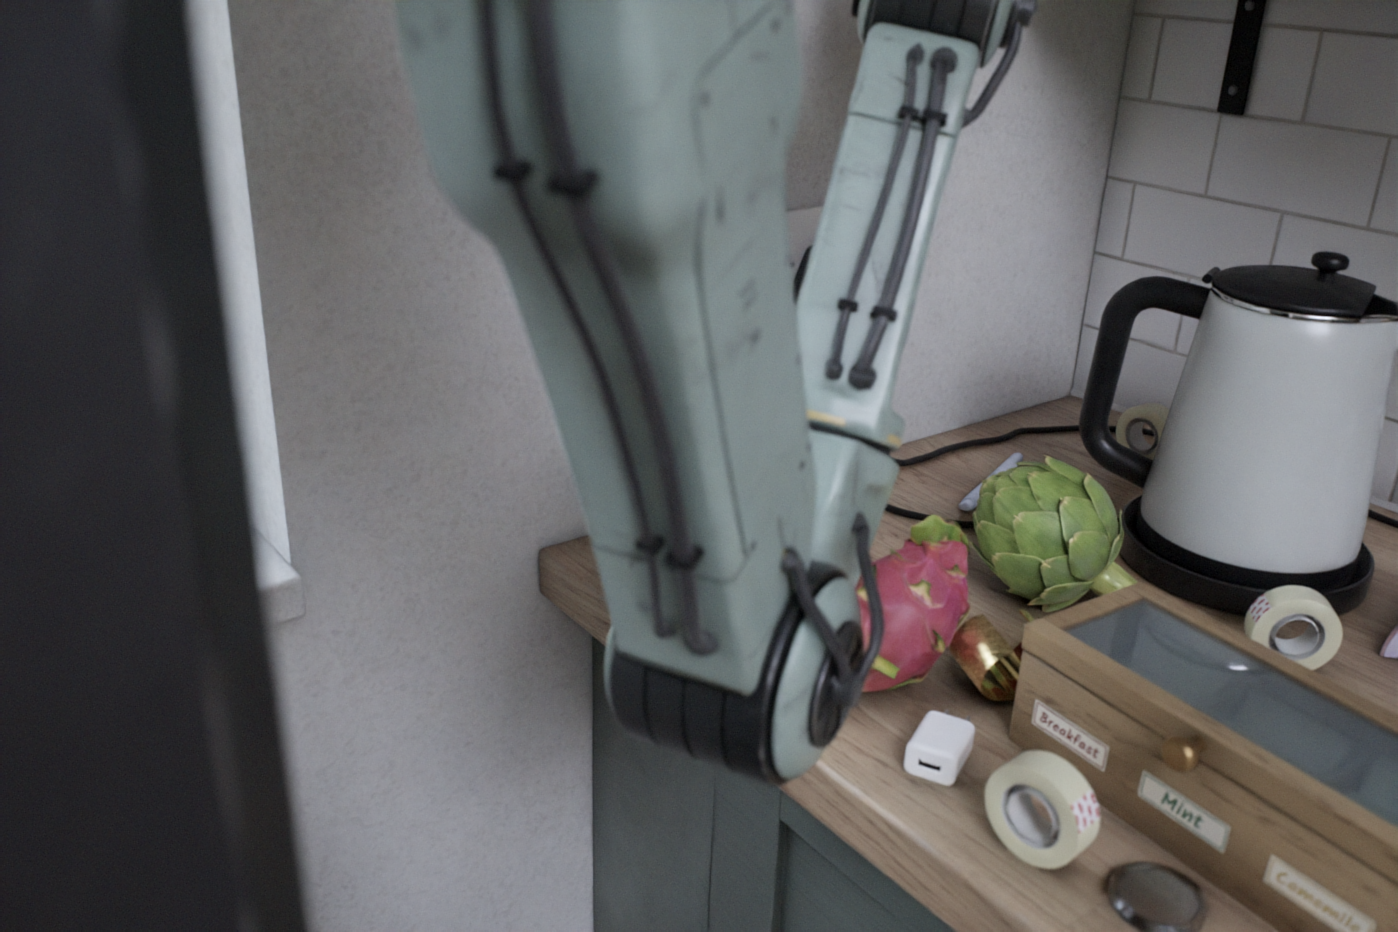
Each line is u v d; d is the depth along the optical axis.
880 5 0.581
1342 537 0.846
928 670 0.741
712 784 0.877
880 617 0.537
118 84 0.147
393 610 0.858
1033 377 1.227
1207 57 1.075
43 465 0.154
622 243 0.343
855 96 0.574
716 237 0.366
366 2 0.703
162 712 0.177
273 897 0.213
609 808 1.021
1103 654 0.653
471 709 0.932
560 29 0.305
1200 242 1.119
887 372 0.562
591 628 0.871
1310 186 1.027
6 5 0.136
